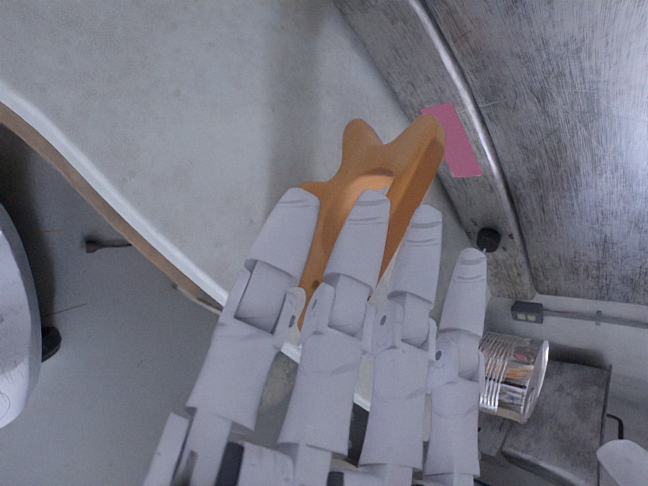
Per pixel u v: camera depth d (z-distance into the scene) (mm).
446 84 208
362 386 249
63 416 718
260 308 71
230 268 174
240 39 166
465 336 92
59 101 110
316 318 76
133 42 127
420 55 200
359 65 231
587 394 897
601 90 148
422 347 87
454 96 213
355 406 1533
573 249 251
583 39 136
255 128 179
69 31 110
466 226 317
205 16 150
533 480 1142
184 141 153
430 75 209
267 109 183
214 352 62
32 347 451
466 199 289
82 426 750
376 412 72
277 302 72
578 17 131
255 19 171
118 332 843
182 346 981
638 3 121
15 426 654
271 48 181
